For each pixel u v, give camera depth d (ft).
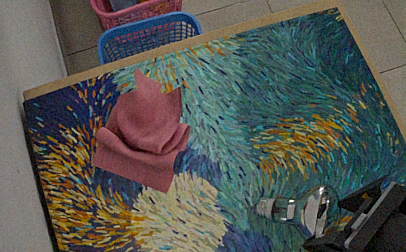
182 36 5.536
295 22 2.775
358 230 1.923
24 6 3.924
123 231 2.364
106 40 5.200
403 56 5.945
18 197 2.072
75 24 6.067
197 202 2.419
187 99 2.606
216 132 2.542
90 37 6.001
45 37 4.778
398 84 5.810
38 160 2.485
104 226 2.371
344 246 1.993
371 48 5.977
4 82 2.471
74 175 2.458
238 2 6.184
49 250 2.298
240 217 2.394
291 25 2.767
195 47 2.713
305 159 2.496
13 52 2.937
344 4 6.196
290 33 2.749
